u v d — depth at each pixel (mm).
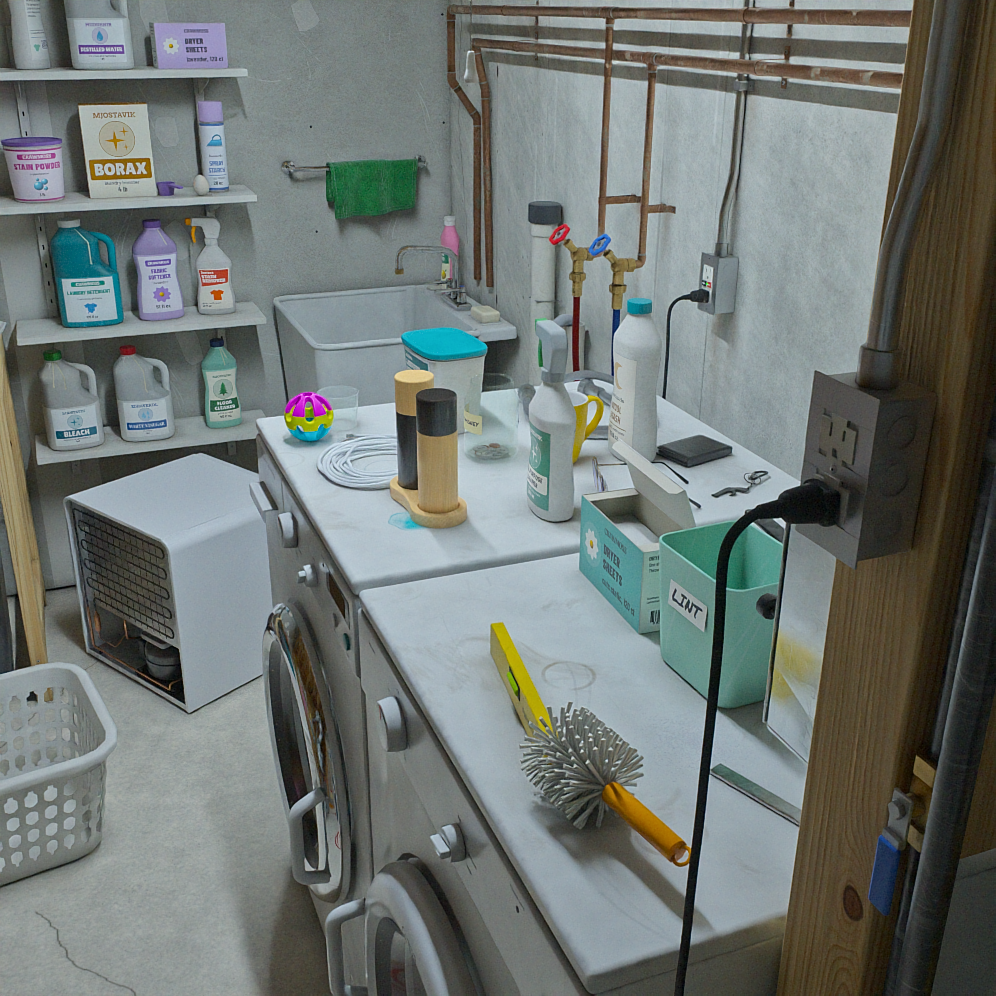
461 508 1659
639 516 1499
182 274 3336
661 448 1897
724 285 2131
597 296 2693
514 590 1469
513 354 3241
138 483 3077
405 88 3371
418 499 1665
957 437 668
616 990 903
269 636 2005
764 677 1219
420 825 1348
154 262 3145
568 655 1323
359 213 3391
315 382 3047
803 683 980
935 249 660
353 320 3543
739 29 2021
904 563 723
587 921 940
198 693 2944
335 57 3267
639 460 1406
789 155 1938
